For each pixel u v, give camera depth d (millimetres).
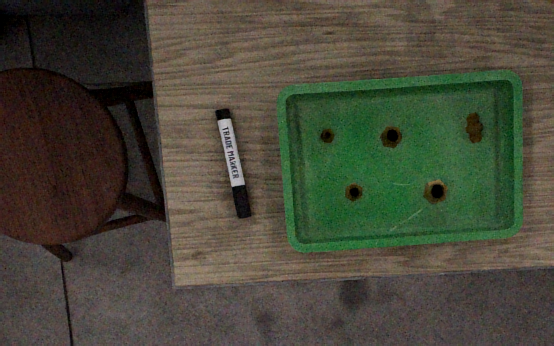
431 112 890
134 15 1601
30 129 1210
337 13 868
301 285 1725
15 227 1235
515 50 886
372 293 1737
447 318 1757
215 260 914
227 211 904
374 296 1738
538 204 921
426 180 905
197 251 911
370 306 1742
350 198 893
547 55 889
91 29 1602
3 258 1681
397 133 872
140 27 1605
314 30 870
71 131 1213
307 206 903
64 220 1237
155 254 1695
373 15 871
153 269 1702
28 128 1210
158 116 881
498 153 903
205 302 1722
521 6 877
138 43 1611
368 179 901
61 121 1210
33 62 1612
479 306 1755
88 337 1724
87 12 1544
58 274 1694
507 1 875
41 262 1687
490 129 897
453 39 880
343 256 921
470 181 907
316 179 898
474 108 892
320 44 873
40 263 1687
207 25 864
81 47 1607
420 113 890
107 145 1218
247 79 877
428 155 899
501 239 927
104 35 1605
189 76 873
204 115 882
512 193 888
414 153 898
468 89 883
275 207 906
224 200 901
